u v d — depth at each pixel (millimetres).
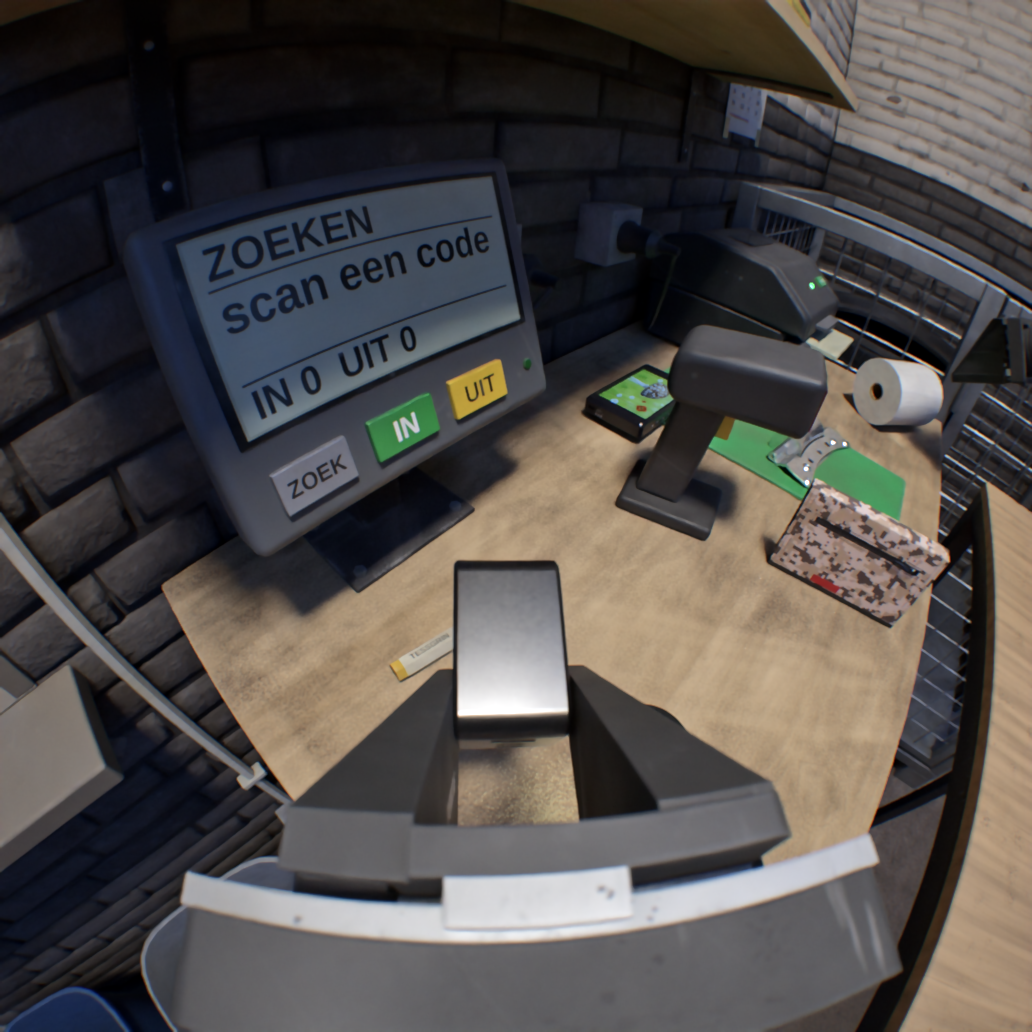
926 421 531
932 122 864
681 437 359
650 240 480
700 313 595
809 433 480
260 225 179
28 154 131
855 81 957
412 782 70
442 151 335
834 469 470
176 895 556
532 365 331
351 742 265
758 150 771
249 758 548
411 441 271
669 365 614
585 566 369
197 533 355
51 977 344
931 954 130
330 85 239
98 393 243
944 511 1516
